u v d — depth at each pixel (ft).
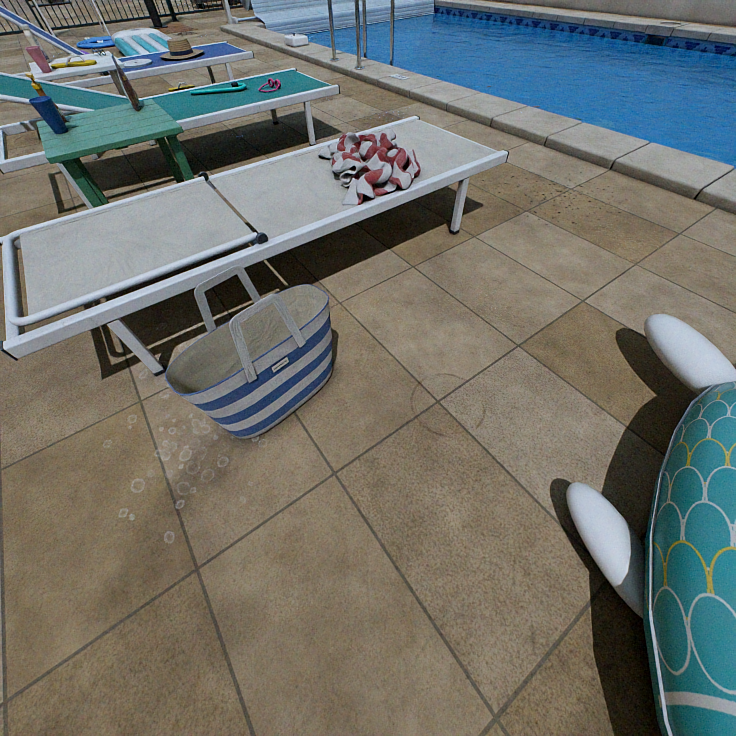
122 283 3.129
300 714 2.135
